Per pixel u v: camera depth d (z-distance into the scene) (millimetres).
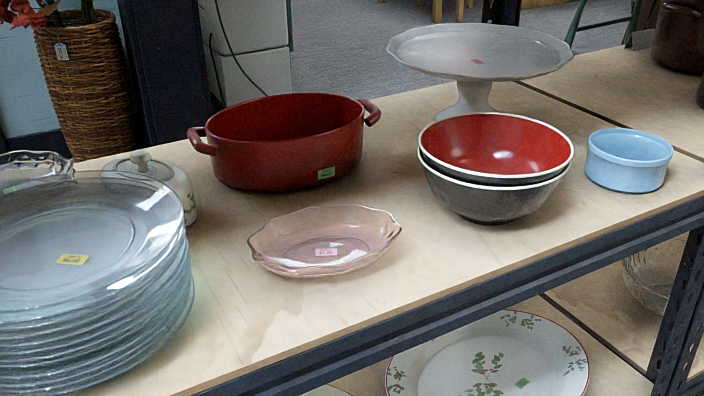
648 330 1060
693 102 970
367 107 795
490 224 667
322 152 719
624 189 719
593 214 687
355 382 967
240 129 804
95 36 1582
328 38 2994
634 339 1042
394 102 984
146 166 673
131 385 479
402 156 817
